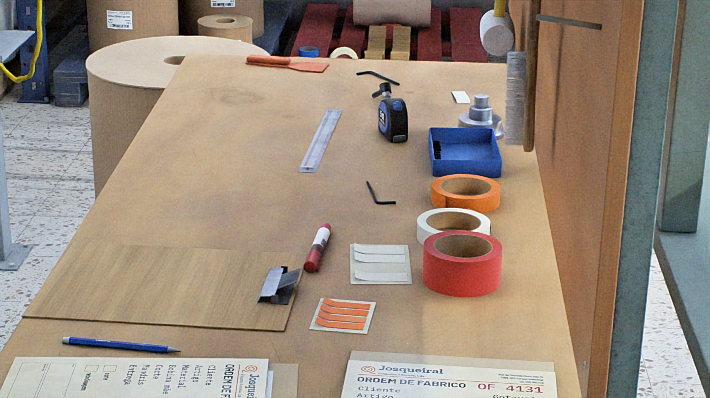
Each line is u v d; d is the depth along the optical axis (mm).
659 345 3572
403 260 1874
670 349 3552
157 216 2010
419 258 1886
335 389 1550
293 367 1594
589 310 1267
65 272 1820
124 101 3128
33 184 4564
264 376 1561
